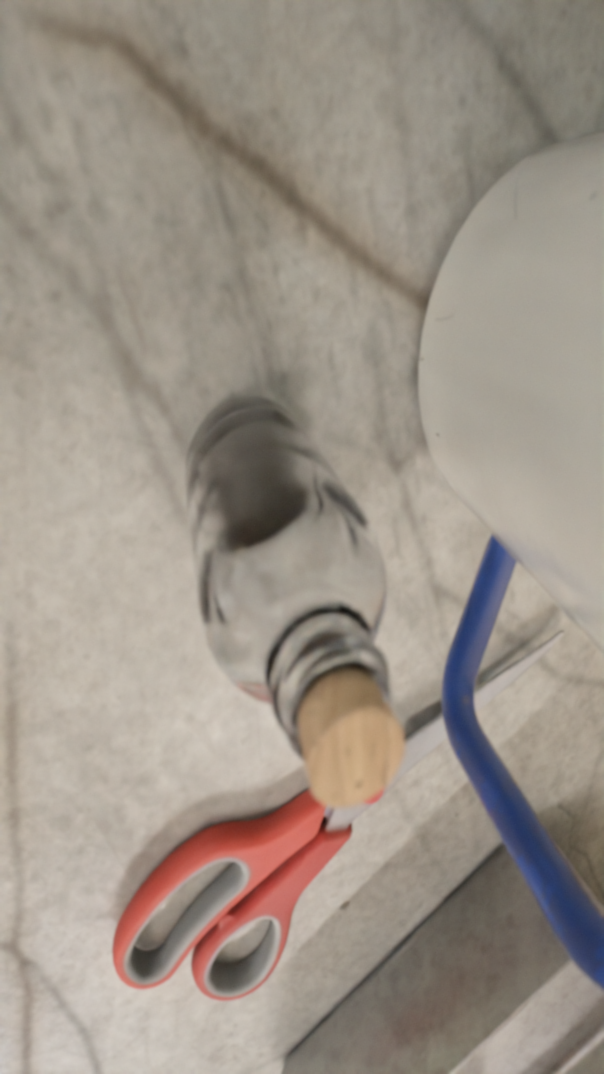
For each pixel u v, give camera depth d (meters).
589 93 0.156
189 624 0.179
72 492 0.154
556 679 0.238
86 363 0.144
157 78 0.127
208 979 0.225
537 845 0.119
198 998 0.245
